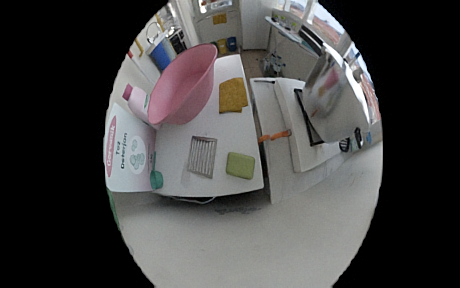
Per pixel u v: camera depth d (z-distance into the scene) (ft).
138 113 0.425
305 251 0.198
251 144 0.843
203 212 0.948
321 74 0.368
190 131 0.880
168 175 0.806
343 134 0.385
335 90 0.286
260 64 4.113
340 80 0.196
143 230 0.195
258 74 4.340
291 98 0.880
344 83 0.173
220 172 0.809
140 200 0.623
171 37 2.730
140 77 0.498
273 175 0.953
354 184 0.267
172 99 0.967
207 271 0.191
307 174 0.938
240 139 0.852
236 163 0.727
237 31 3.457
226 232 0.547
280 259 0.229
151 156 0.778
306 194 0.791
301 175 0.940
